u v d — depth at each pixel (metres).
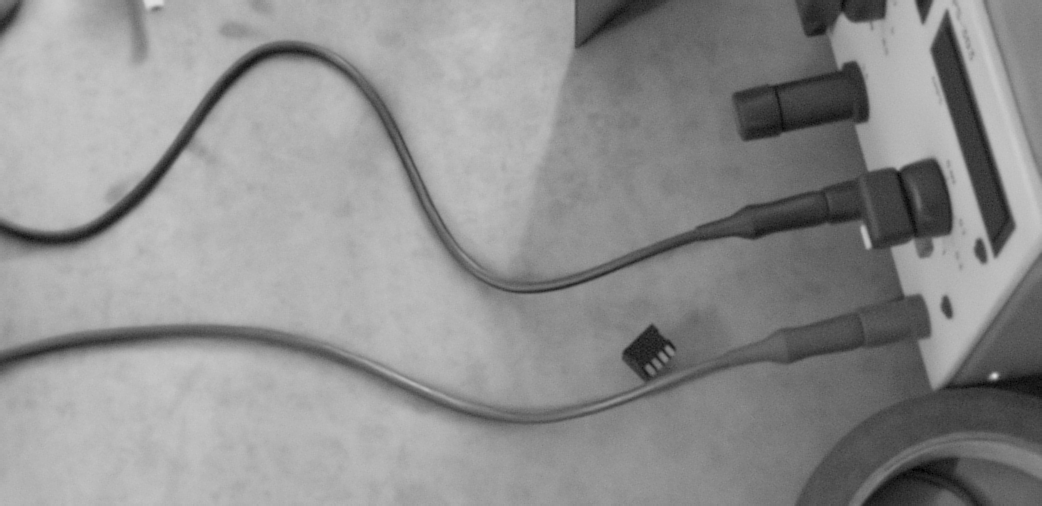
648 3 0.612
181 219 0.593
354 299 0.584
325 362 0.578
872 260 0.584
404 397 0.574
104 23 0.614
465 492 0.565
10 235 0.593
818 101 0.561
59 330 0.583
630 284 0.583
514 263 0.586
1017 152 0.435
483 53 0.608
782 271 0.583
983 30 0.444
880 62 0.538
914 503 0.561
